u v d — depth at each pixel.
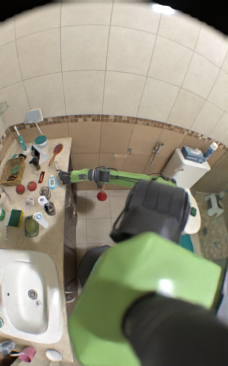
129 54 0.340
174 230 0.168
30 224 0.610
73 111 0.722
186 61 0.289
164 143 1.012
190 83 0.438
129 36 0.215
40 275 0.659
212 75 0.298
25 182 0.753
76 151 1.093
